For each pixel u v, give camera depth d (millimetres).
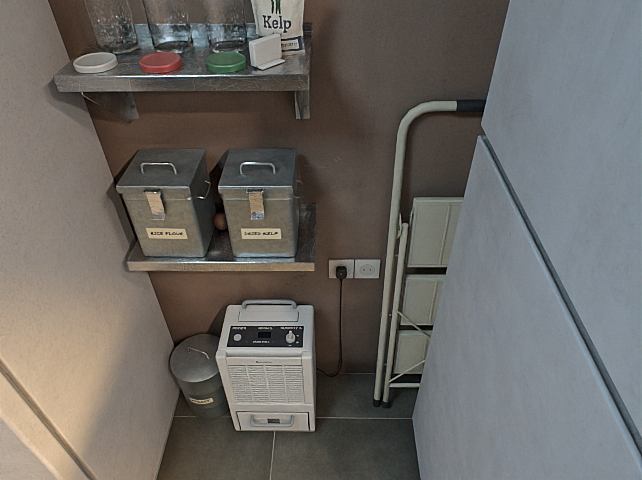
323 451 1708
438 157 1263
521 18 752
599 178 533
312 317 1549
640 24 463
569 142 600
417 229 1348
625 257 486
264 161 1164
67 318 1053
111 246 1264
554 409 639
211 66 902
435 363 1362
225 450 1715
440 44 1067
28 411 917
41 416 976
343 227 1431
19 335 890
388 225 1423
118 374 1307
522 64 748
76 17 1041
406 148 1246
